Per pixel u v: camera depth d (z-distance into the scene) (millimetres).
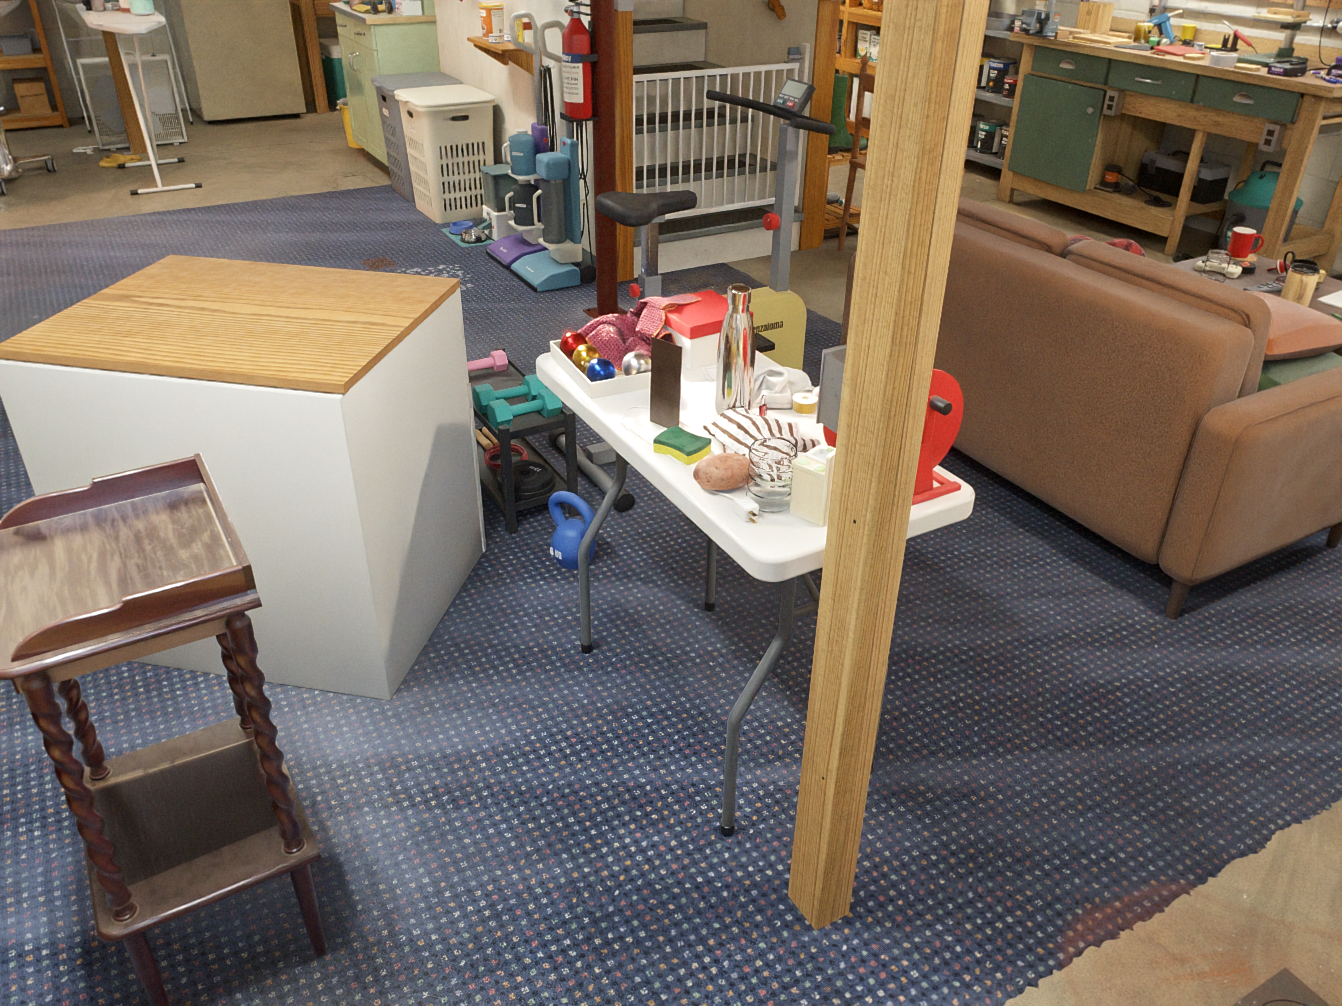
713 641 2591
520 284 4767
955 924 1906
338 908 1915
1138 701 2427
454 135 5352
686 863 2013
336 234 5361
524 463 3132
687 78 5309
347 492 2106
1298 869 2028
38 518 1583
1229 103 4779
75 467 2213
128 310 2306
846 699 1608
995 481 3293
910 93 1173
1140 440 2580
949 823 2108
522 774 2203
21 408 2159
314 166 6558
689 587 2784
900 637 2616
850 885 1878
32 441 2199
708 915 1914
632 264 4810
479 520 2843
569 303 4570
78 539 1545
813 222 5220
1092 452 2715
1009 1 6398
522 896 1943
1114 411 2625
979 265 2903
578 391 2097
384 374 2170
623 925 1893
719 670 2498
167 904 1599
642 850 2038
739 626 2644
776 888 1967
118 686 2418
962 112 1192
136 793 1788
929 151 1194
